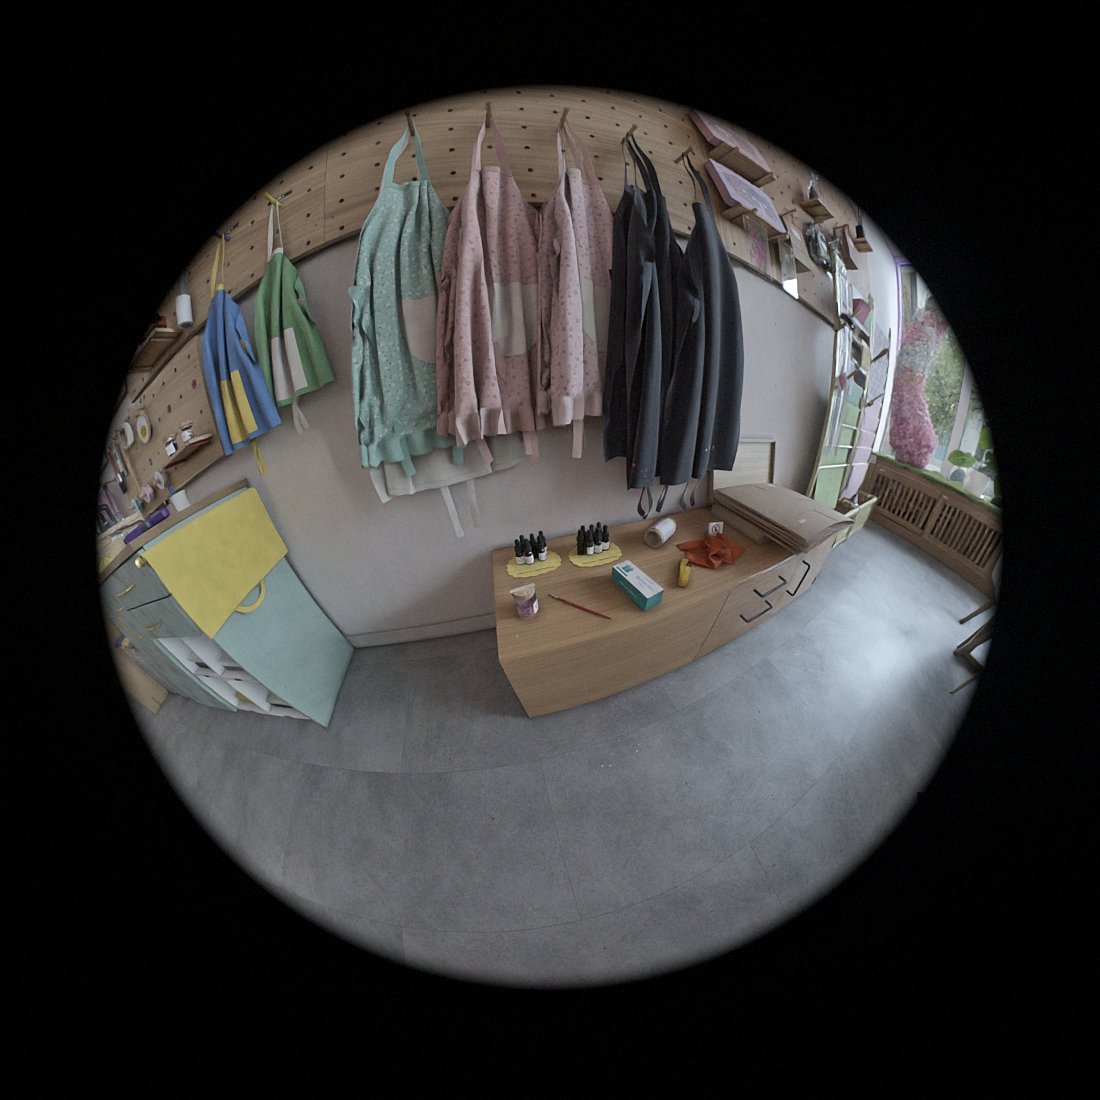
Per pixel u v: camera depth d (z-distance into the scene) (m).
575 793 0.451
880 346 0.534
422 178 0.165
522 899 0.205
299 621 0.624
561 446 0.706
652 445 0.604
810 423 0.878
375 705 0.678
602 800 0.426
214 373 0.223
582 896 0.208
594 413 0.577
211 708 0.406
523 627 0.527
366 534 0.687
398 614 0.880
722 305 0.453
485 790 0.465
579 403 0.527
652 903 0.164
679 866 0.231
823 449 0.813
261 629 0.445
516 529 0.814
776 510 0.611
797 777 0.302
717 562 0.603
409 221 0.227
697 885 0.174
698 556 0.657
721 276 0.393
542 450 0.700
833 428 0.761
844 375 0.550
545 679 0.534
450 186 0.218
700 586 0.563
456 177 0.203
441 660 0.874
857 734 0.291
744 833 0.245
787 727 0.440
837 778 0.231
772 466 0.907
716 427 0.716
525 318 0.442
